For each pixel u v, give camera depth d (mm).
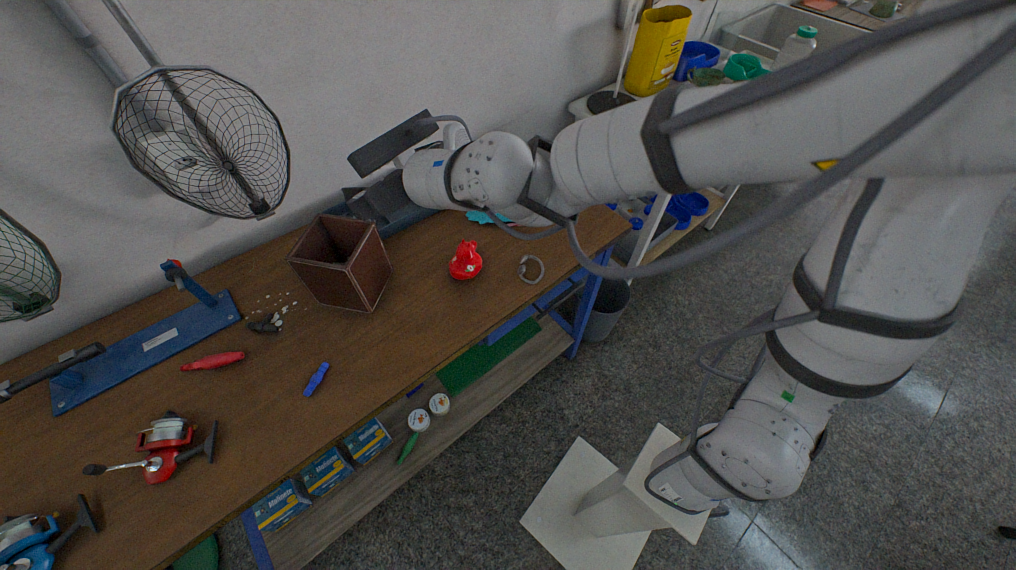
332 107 859
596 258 1053
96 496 607
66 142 620
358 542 1269
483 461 1427
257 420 683
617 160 262
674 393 1602
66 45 557
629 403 1572
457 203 395
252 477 628
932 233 232
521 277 877
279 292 850
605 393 1595
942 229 230
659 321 1813
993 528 1334
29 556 533
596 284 1203
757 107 197
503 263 915
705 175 236
